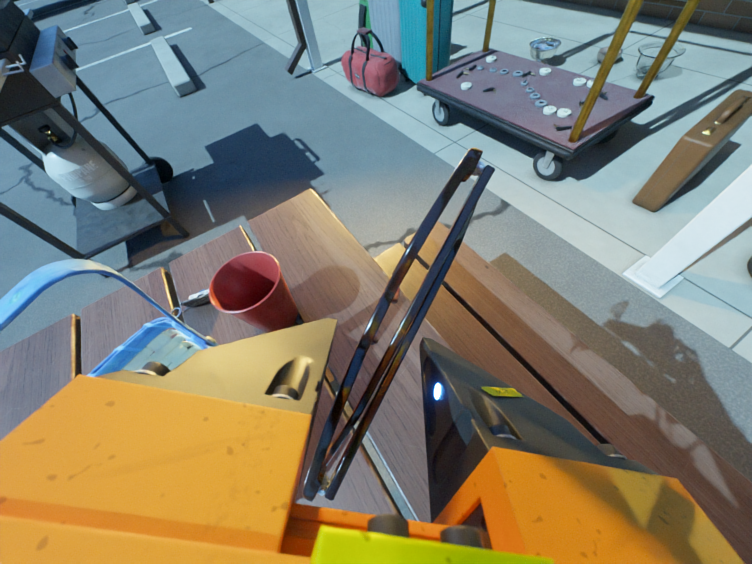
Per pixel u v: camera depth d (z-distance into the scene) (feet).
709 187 4.249
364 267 1.388
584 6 8.286
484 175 0.340
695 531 0.172
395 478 0.918
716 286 3.456
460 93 5.162
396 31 6.840
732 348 3.078
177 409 0.164
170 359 0.995
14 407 1.251
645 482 0.193
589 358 1.913
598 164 4.824
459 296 2.311
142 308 1.449
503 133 5.643
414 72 6.668
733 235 3.781
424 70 6.345
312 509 0.181
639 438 1.648
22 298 0.492
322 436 0.327
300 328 0.330
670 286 3.496
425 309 0.367
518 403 0.269
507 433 0.216
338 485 0.353
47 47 3.586
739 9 6.235
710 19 6.621
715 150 3.682
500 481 0.175
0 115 3.225
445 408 0.276
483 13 9.082
